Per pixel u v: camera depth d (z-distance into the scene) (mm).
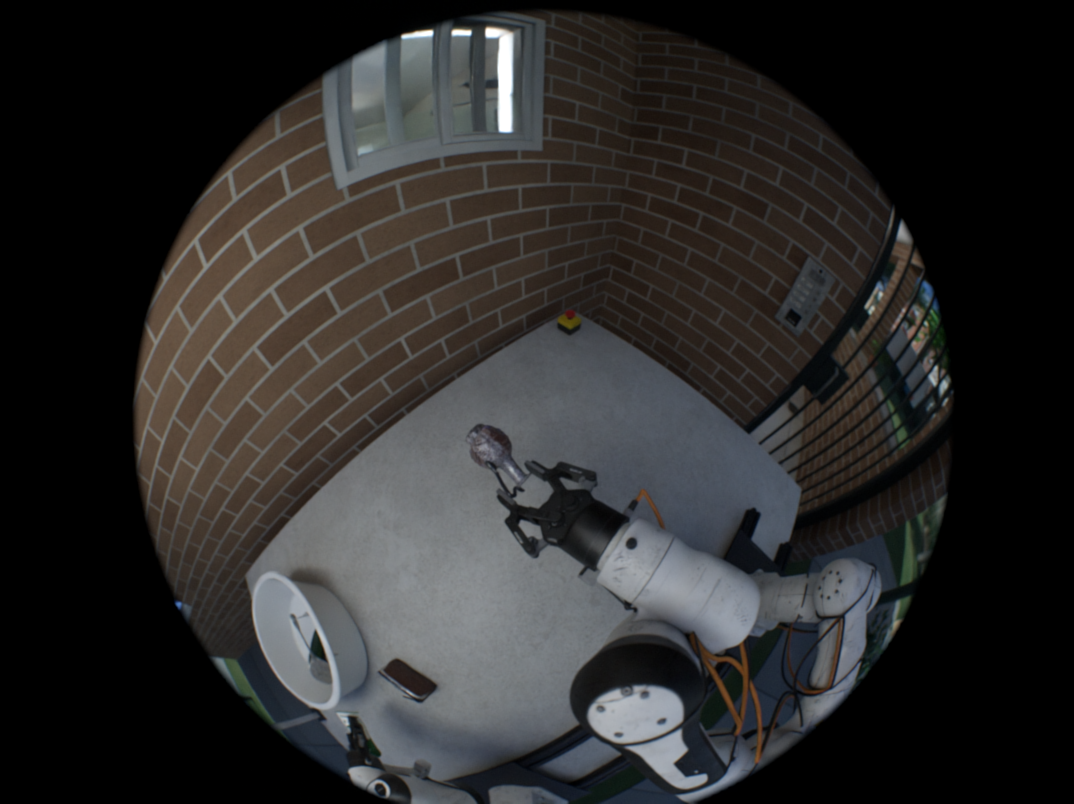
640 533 214
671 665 90
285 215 169
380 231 376
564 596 469
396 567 479
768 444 1598
